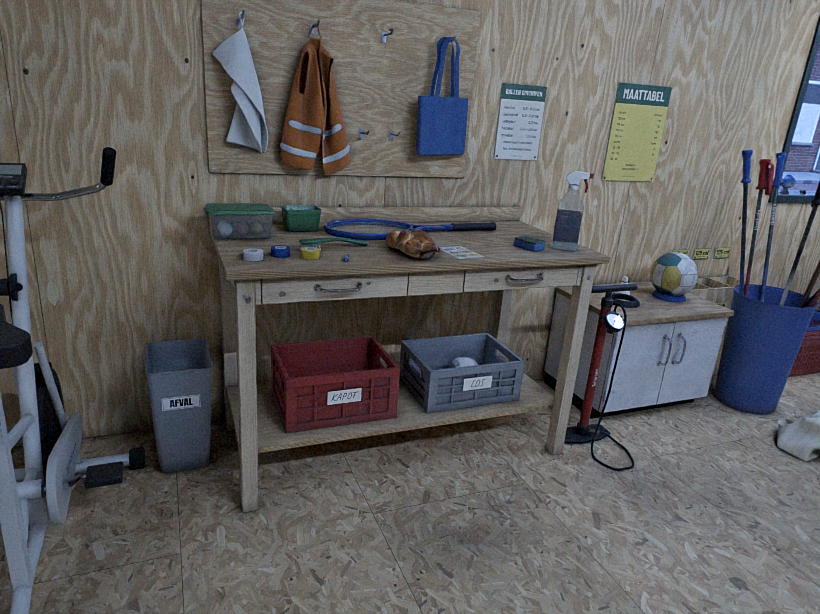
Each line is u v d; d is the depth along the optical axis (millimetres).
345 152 2180
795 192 3362
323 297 1782
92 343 2145
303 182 2232
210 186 2115
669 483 2248
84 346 2138
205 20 1929
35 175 1909
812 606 1729
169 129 2006
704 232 3091
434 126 2250
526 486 2166
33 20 1776
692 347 2673
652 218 2928
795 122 3051
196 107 2014
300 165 2128
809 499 2218
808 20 2874
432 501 2047
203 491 2012
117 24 1856
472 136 2425
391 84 2220
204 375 1998
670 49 2639
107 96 1909
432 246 1869
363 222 2306
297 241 1989
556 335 2861
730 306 3081
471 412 2243
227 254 1779
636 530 1983
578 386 2730
